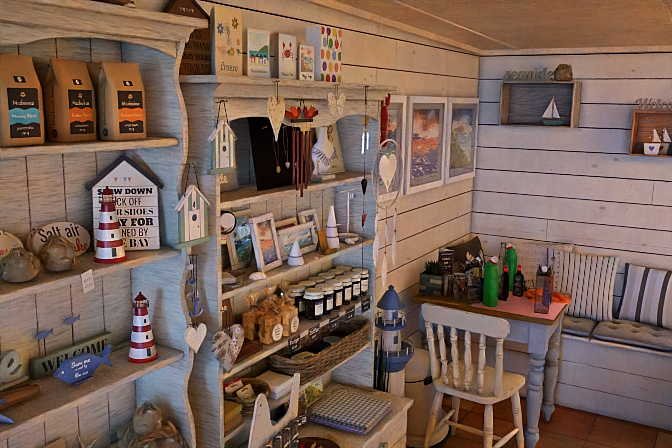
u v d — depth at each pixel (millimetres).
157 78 1790
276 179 2307
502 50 4366
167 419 1923
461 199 4454
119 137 1629
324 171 2579
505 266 3656
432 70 3796
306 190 2365
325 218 2895
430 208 3990
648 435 3737
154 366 1797
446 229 4266
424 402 3432
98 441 1915
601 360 3921
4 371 1562
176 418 1952
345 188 2911
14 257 1461
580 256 4206
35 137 1432
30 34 1378
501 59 4408
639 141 4053
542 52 4243
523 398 4181
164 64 1770
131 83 1649
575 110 4082
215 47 1865
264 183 2247
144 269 1925
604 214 4231
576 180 4285
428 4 2766
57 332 1755
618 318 4121
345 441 2562
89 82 1600
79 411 1845
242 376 2488
